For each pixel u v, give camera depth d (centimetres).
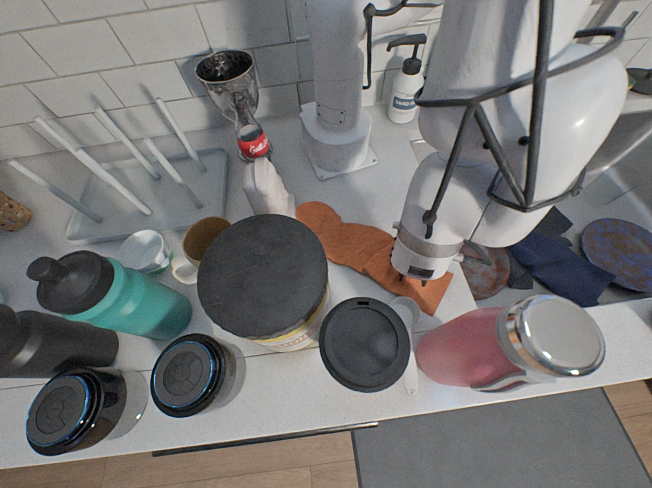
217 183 52.6
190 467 104.4
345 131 45.8
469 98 16.4
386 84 57.8
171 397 27.5
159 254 41.2
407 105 53.8
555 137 15.8
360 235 45.1
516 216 21.0
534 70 13.7
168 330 36.4
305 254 26.6
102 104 53.7
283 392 35.0
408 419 106.8
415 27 48.6
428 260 31.3
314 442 105.8
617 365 33.9
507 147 17.6
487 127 16.8
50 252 48.0
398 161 52.8
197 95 54.7
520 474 96.4
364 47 50.6
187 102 55.8
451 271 41.4
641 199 69.7
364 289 40.9
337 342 23.0
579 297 59.6
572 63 13.8
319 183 51.5
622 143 68.6
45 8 39.7
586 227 66.3
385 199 48.7
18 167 36.7
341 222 46.1
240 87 40.6
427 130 21.1
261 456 104.7
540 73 13.5
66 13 40.6
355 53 35.5
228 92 40.6
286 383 35.5
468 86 16.6
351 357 22.4
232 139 59.1
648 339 35.0
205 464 104.6
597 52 13.5
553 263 63.5
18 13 39.7
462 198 23.8
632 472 94.3
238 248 27.4
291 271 25.8
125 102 54.0
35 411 27.7
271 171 38.5
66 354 31.2
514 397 33.0
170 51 47.1
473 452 100.4
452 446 101.7
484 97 15.8
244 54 43.0
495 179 23.0
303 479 100.5
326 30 32.3
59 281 23.7
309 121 48.9
